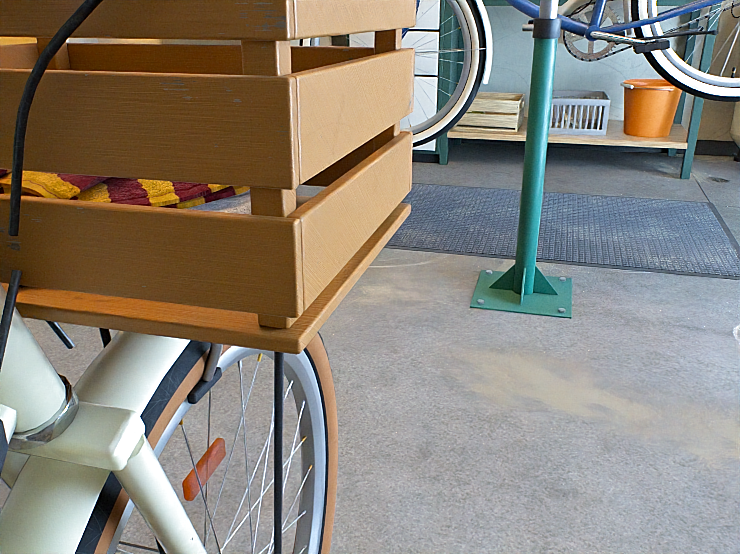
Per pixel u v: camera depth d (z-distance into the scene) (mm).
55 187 435
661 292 2174
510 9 3845
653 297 2141
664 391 1653
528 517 1269
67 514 414
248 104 304
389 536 1229
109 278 359
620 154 3889
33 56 595
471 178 3446
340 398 1637
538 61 1878
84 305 381
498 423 1539
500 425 1532
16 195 332
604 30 2153
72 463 430
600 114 3469
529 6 2199
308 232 338
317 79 329
